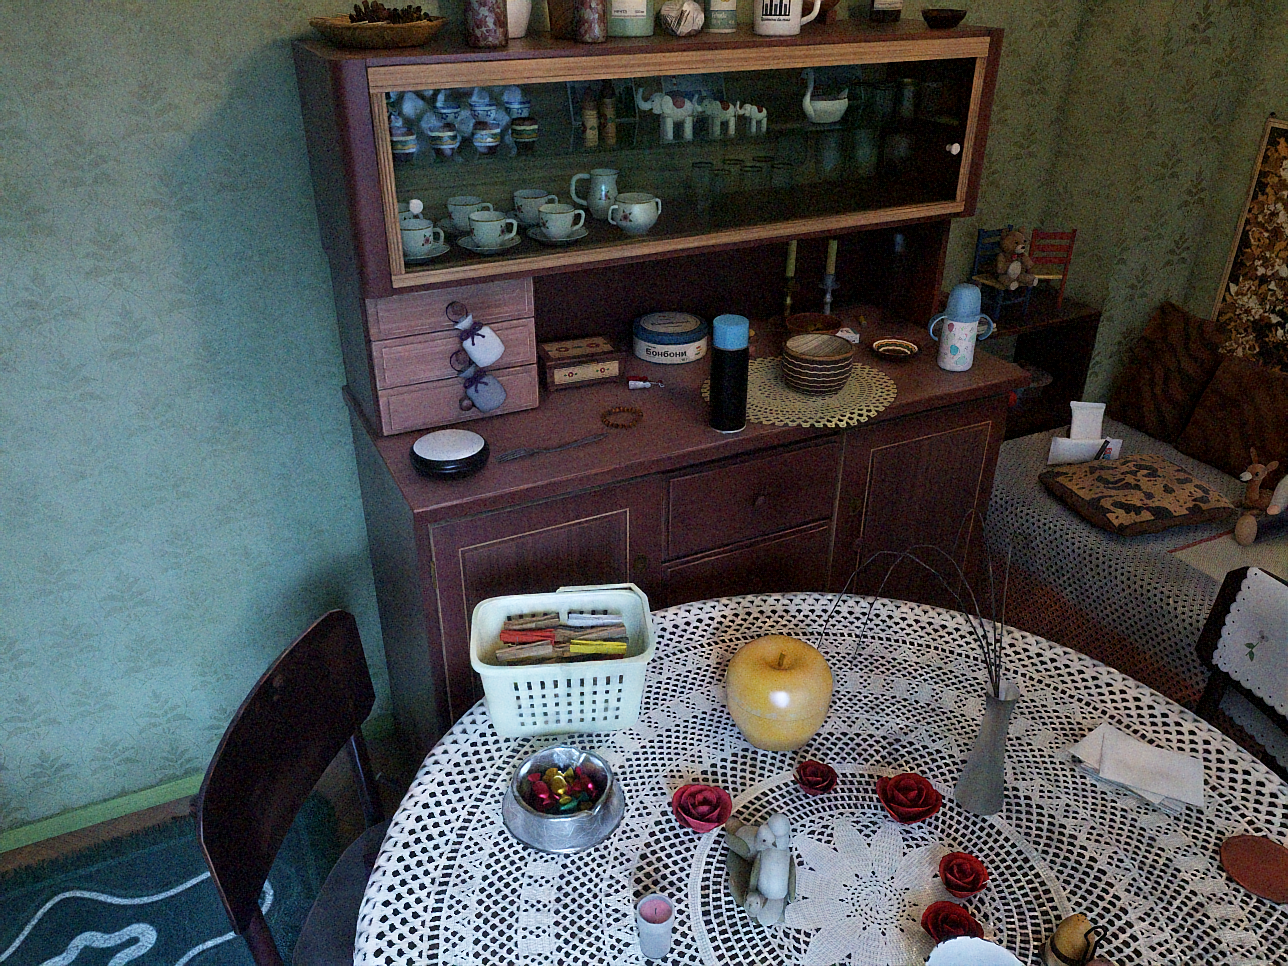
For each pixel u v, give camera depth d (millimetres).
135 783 2177
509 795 1189
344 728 1477
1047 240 2641
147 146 1667
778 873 1057
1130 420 2580
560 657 1308
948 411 1990
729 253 2206
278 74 1706
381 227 1536
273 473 2009
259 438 1966
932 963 965
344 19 1647
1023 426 2572
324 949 1376
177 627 2062
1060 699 1381
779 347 2145
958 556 2198
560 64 1545
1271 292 2429
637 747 1297
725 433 1774
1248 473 2173
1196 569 2017
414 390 1737
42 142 1601
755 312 2306
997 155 2473
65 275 1696
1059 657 1447
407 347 1691
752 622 1534
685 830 1176
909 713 1354
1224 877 1118
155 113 1651
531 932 1058
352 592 2208
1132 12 2289
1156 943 1047
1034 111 2464
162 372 1833
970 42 1858
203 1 1613
